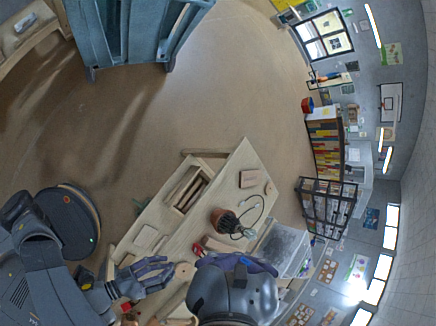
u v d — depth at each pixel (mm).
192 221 480
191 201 1023
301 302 3527
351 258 3288
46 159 586
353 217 4501
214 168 1444
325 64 3325
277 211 2314
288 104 2353
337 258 3905
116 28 543
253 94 1727
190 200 1018
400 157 2315
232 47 1487
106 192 899
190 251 483
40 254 65
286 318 3277
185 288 448
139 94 983
